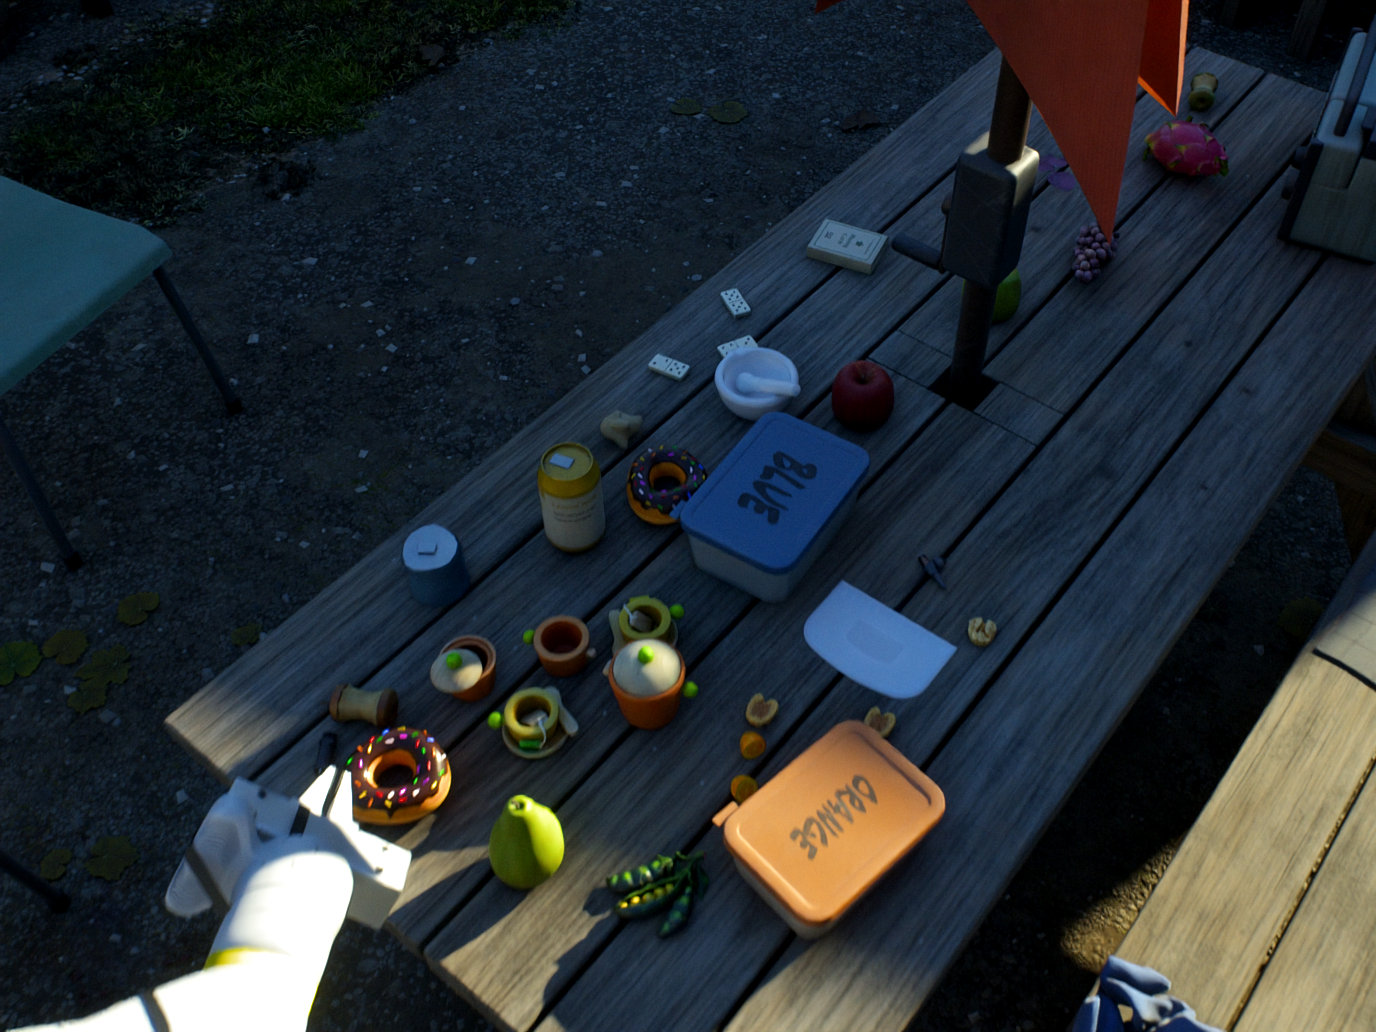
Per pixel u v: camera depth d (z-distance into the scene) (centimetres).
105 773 215.3
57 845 207.0
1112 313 177.0
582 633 138.1
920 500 155.4
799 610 145.0
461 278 296.1
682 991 117.8
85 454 261.0
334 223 308.8
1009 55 115.3
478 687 134.9
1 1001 191.2
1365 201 176.8
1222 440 161.9
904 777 124.1
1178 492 156.3
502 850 120.3
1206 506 154.9
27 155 325.5
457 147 328.7
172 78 348.3
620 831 127.8
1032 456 161.7
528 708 134.3
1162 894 157.3
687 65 353.4
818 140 331.1
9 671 227.4
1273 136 203.7
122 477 257.1
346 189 317.4
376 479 257.0
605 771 132.1
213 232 306.5
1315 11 346.2
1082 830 209.3
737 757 133.1
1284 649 231.8
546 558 149.6
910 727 135.5
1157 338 173.8
